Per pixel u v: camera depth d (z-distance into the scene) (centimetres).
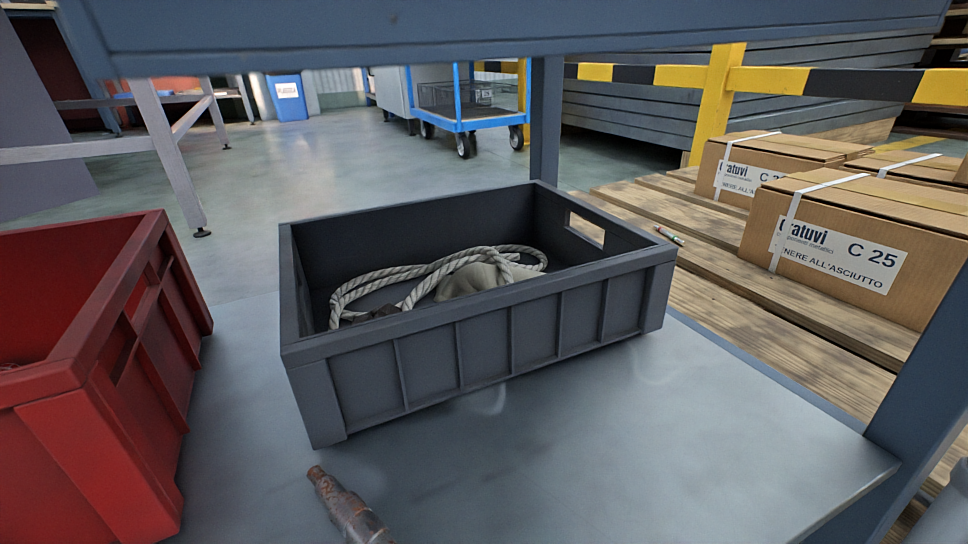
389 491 34.3
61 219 167.5
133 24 11.0
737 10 19.3
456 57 14.8
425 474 35.5
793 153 97.7
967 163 73.6
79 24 10.6
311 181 203.5
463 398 42.9
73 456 25.6
